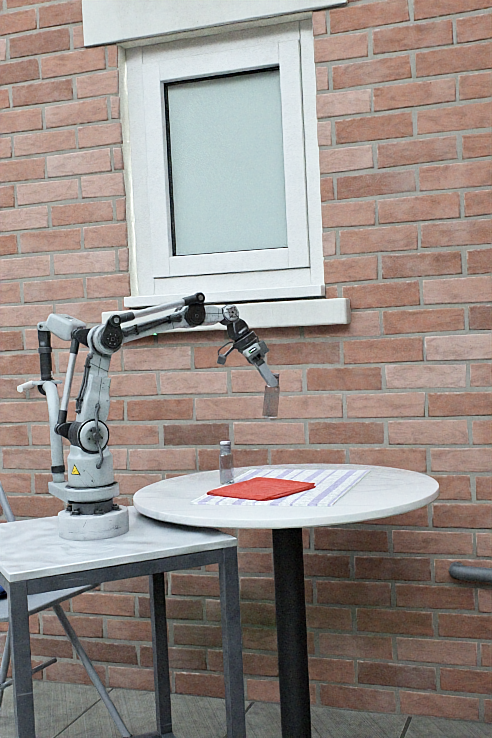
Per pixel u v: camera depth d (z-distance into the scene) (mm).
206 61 2648
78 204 2760
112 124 2707
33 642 2901
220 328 2574
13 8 2797
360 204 2476
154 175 2722
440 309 2423
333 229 2508
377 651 2533
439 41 2385
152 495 2081
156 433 2718
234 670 1779
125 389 2742
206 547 1748
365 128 2461
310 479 2167
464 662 2455
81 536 1815
